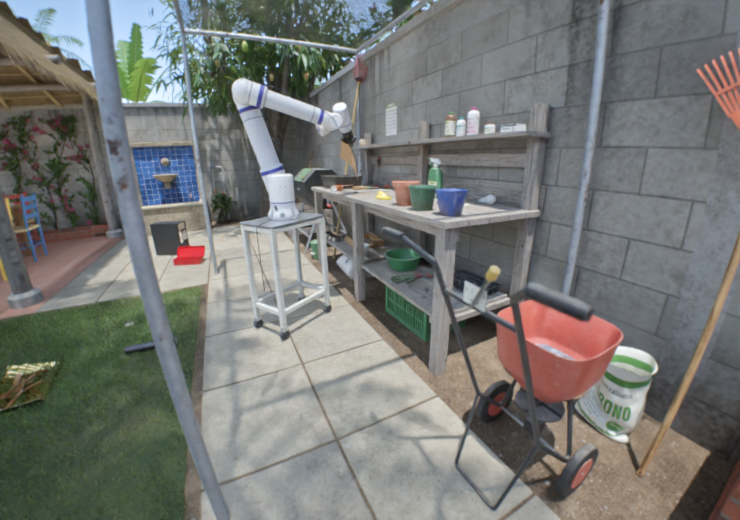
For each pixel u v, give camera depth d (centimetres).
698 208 102.3
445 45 208.3
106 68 50.2
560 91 143.1
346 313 227.9
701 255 103.4
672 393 116.6
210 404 139.4
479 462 110.6
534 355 87.8
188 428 75.5
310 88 492.8
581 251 147.3
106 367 161.3
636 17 107.6
